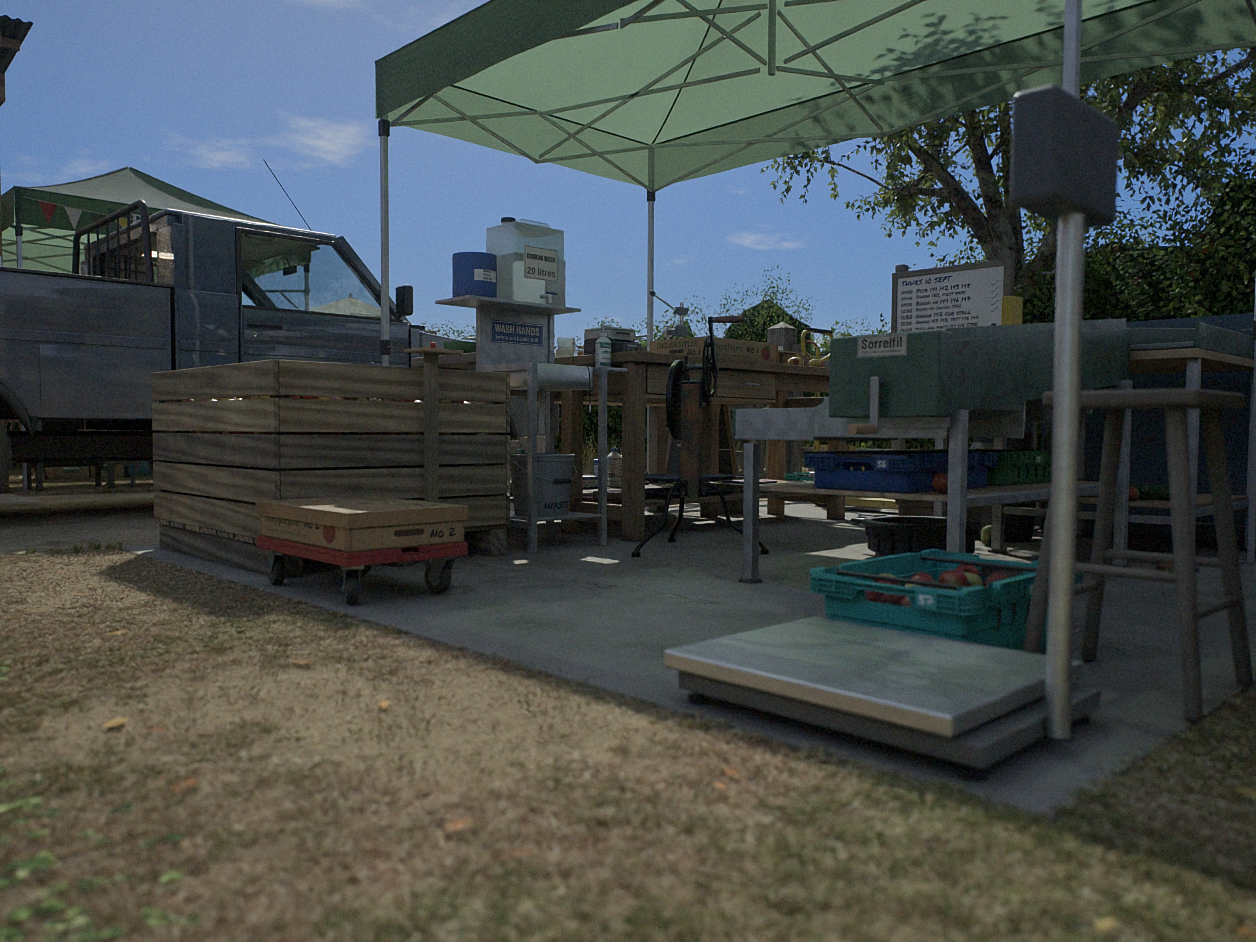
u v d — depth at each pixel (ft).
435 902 3.430
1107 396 6.026
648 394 14.828
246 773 4.738
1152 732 5.479
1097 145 4.965
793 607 9.298
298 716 5.651
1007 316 16.692
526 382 13.388
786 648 6.081
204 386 12.108
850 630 6.644
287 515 9.810
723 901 3.518
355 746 5.208
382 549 9.230
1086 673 6.815
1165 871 3.732
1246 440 14.524
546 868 3.716
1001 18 14.330
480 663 7.072
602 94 17.738
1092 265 23.462
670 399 13.233
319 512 9.307
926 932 3.225
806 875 3.728
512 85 17.026
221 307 18.281
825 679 5.327
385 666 6.838
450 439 12.339
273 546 10.077
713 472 18.921
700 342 15.844
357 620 8.628
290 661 7.096
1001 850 3.903
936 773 4.799
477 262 13.295
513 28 13.213
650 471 20.022
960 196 25.034
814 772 4.754
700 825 4.129
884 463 9.741
